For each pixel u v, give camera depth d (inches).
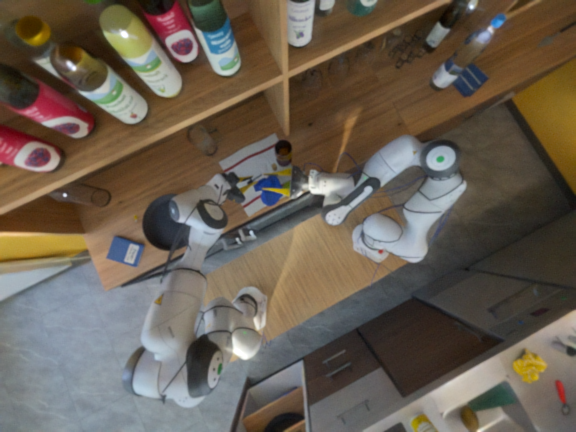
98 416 68.31
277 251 46.33
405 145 27.77
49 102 19.40
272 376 65.61
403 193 75.55
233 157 40.40
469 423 39.60
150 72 20.63
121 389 69.12
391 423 35.58
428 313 56.80
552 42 42.62
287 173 36.16
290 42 24.79
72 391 69.11
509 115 78.46
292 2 20.42
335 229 46.79
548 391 36.02
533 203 75.04
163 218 39.13
